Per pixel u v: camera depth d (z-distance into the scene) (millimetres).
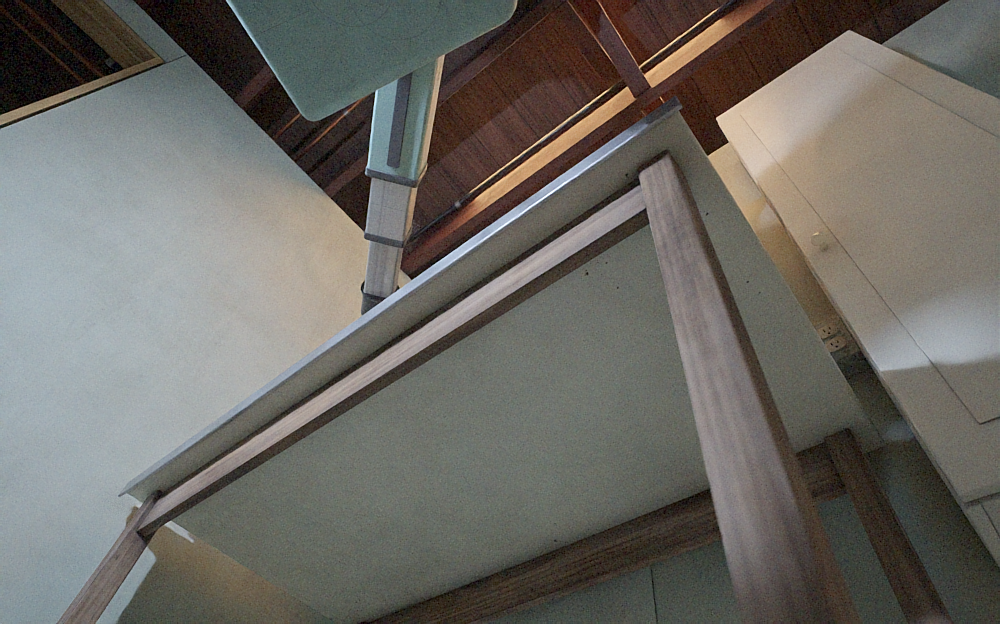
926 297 847
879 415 948
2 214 1216
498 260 763
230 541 1170
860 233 1025
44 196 1306
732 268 744
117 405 1214
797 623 238
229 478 922
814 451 898
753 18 1750
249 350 1554
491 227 751
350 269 2077
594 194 702
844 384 834
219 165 1800
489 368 866
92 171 1434
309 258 1929
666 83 1874
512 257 759
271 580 1241
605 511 1029
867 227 1024
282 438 860
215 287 1564
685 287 453
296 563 1196
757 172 1393
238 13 802
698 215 568
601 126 1967
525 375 868
